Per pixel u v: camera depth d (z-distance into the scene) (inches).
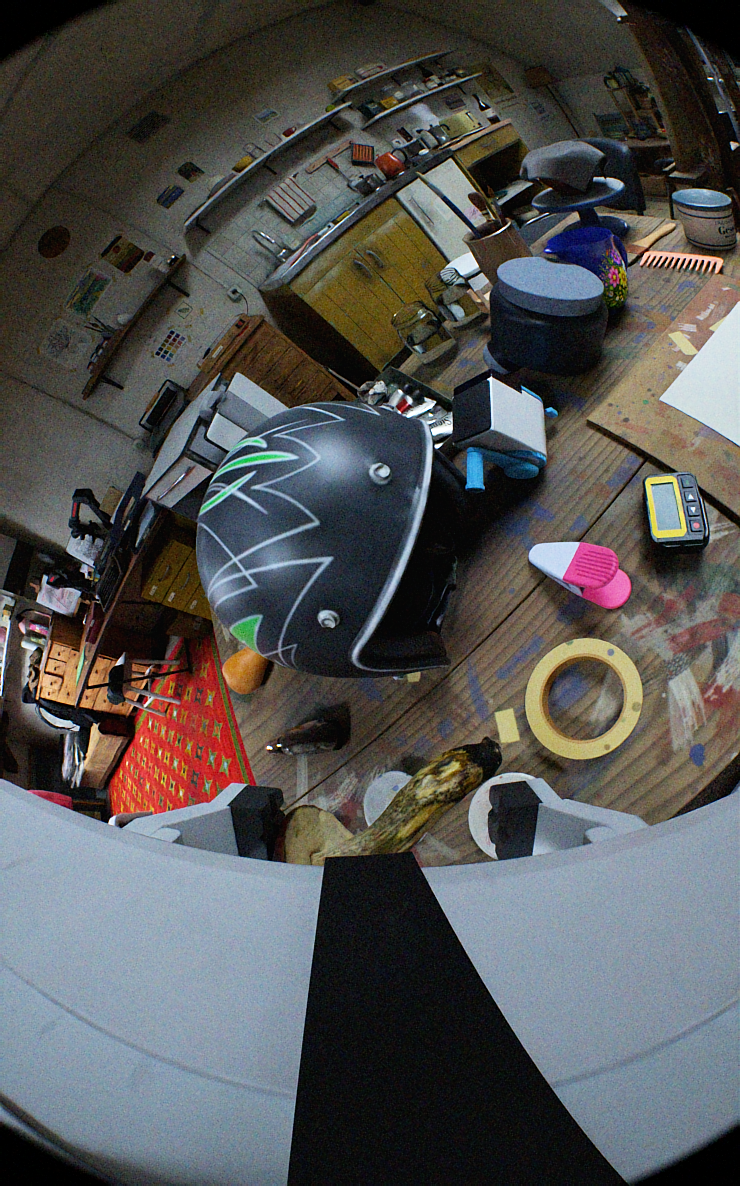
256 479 8.67
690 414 10.27
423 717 14.89
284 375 66.54
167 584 70.04
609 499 12.46
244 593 9.35
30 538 76.55
